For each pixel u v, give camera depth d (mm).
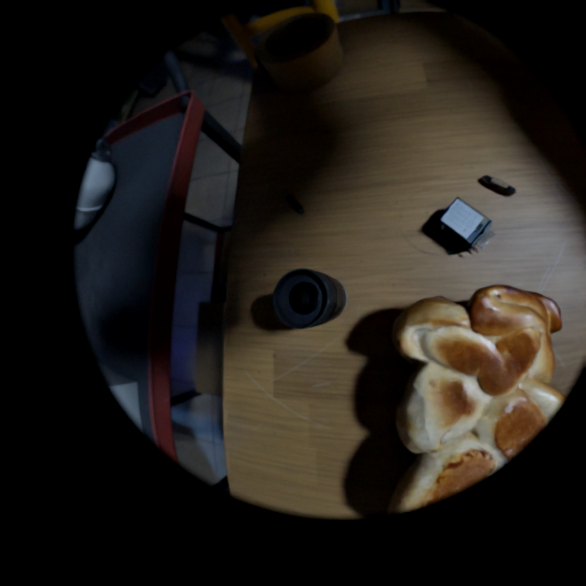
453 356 128
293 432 203
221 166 1360
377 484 177
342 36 289
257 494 195
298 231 242
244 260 249
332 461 190
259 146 277
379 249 219
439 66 245
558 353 167
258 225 254
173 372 1162
